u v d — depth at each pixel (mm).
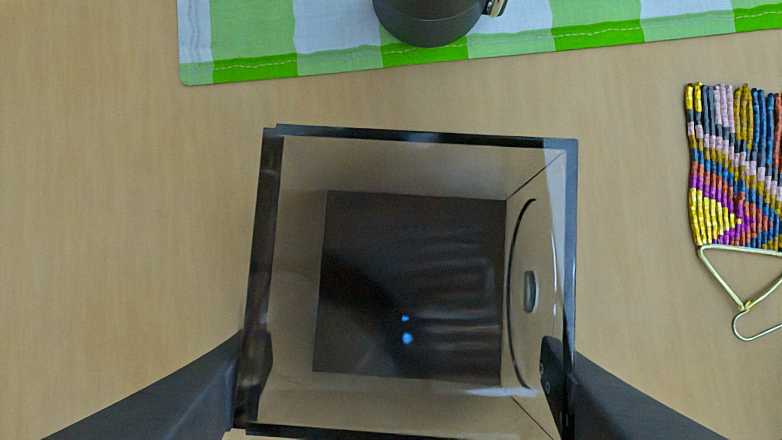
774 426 183
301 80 207
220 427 114
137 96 208
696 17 203
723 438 91
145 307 197
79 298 198
